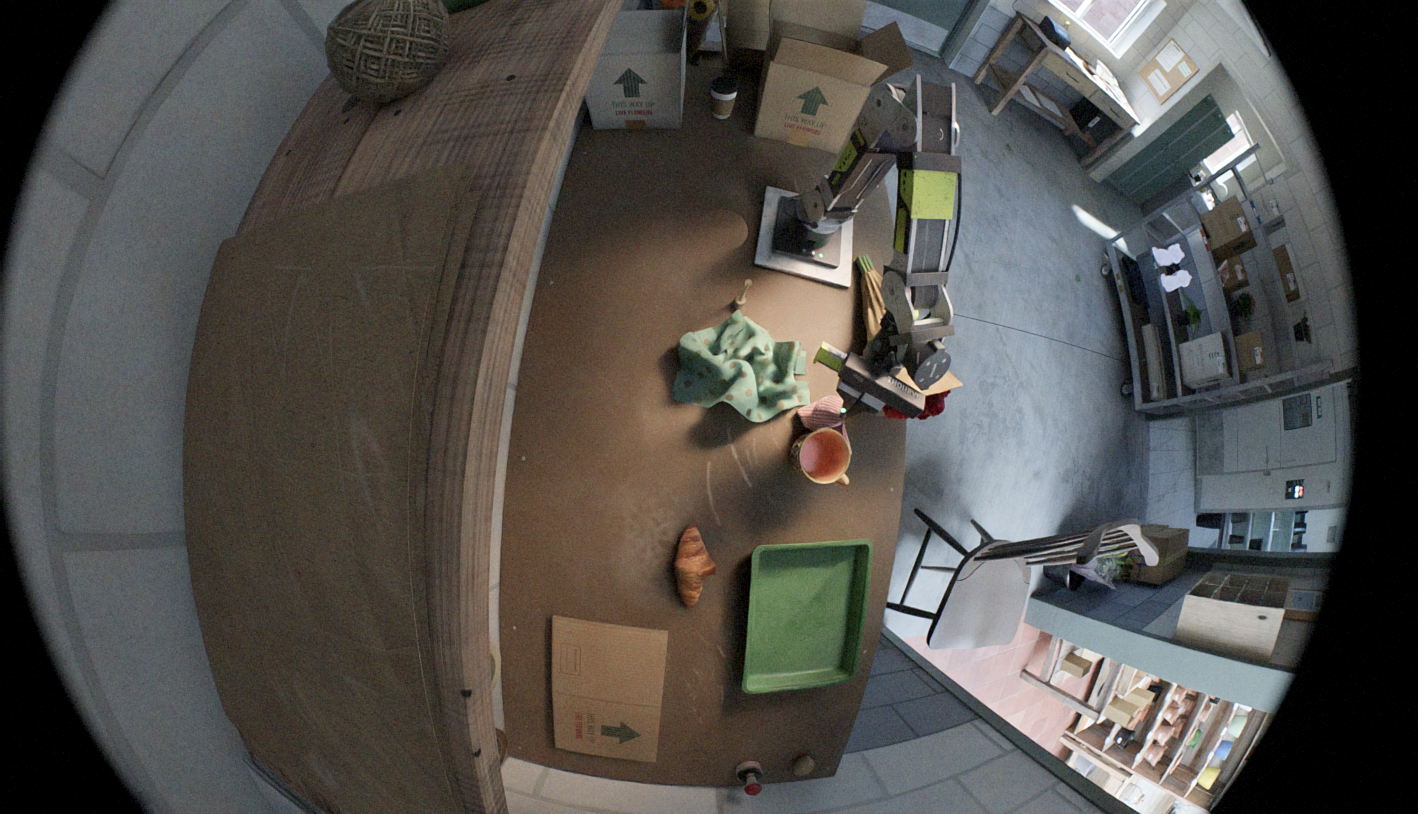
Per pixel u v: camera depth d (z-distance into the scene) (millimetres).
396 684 85
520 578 643
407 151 135
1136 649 541
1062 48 1096
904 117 312
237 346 109
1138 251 1805
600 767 560
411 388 104
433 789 75
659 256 748
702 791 540
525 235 133
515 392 710
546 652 616
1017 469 1521
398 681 86
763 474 675
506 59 145
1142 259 1497
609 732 567
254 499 96
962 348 1635
